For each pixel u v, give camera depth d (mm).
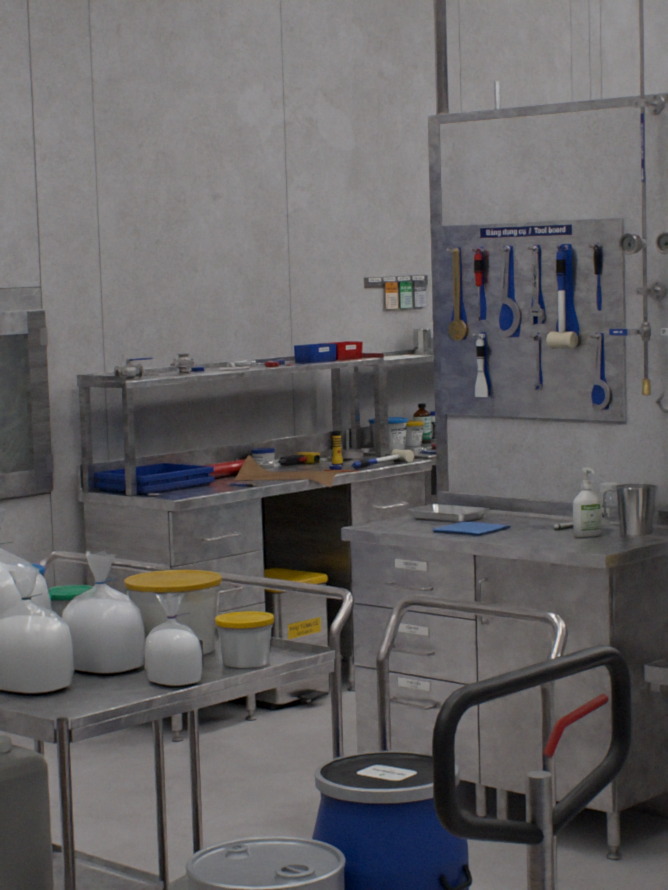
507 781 5514
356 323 8187
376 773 3714
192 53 7396
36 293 6877
